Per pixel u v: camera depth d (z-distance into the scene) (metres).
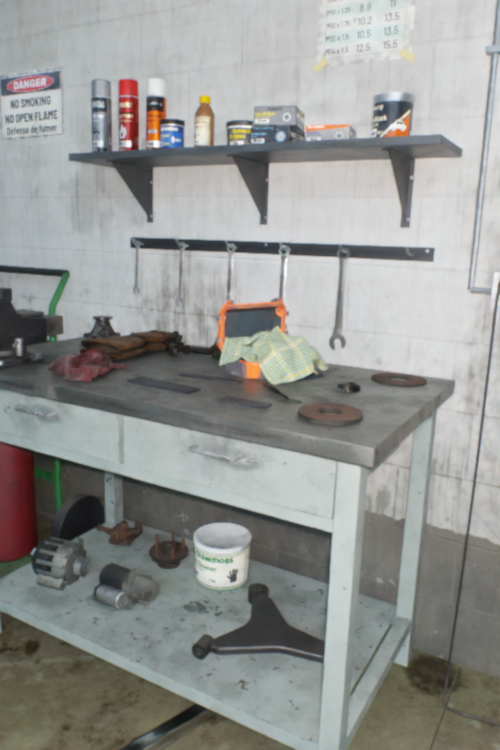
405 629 1.815
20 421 1.688
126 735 1.595
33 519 2.387
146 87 2.117
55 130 2.350
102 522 2.562
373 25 1.710
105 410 1.453
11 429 1.713
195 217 2.108
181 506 2.360
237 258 2.054
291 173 1.908
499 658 1.842
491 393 1.724
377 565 1.990
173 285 2.202
